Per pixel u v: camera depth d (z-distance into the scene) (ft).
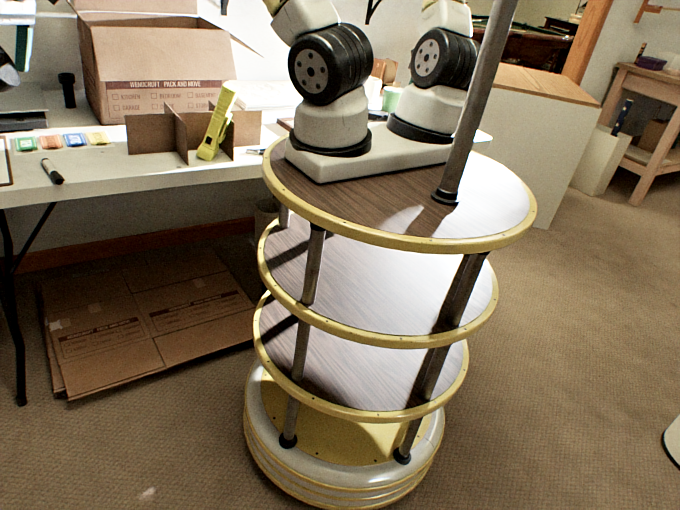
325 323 2.932
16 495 3.878
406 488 4.098
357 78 2.748
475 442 4.978
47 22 4.922
